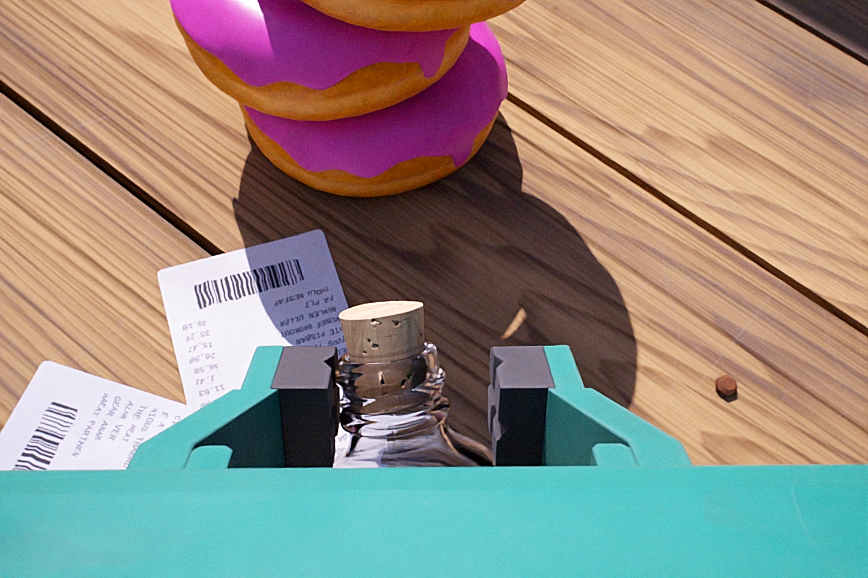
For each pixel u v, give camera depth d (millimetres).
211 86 300
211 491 90
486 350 264
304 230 277
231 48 220
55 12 307
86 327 251
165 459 108
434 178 279
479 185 294
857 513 89
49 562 80
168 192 277
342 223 280
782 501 91
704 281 287
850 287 293
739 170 312
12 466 229
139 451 109
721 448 258
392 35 223
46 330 249
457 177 294
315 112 236
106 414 239
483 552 83
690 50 339
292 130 255
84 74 296
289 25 217
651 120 318
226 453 109
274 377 130
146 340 252
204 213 275
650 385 265
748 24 350
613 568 81
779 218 304
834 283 293
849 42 353
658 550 83
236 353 253
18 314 251
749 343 277
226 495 90
